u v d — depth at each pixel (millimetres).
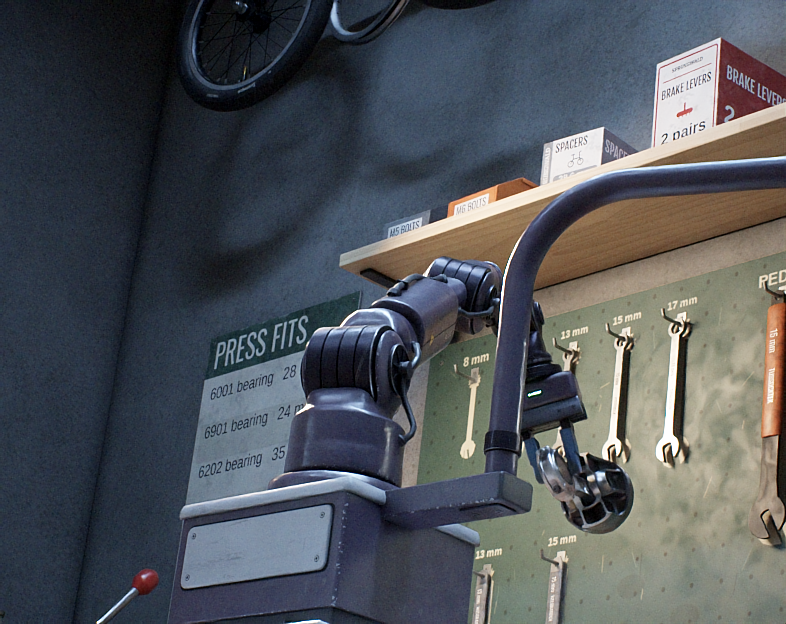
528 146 3388
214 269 3959
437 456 3251
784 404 2764
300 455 1782
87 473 3994
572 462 2349
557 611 2927
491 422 1653
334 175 3771
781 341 2784
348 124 3794
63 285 4050
